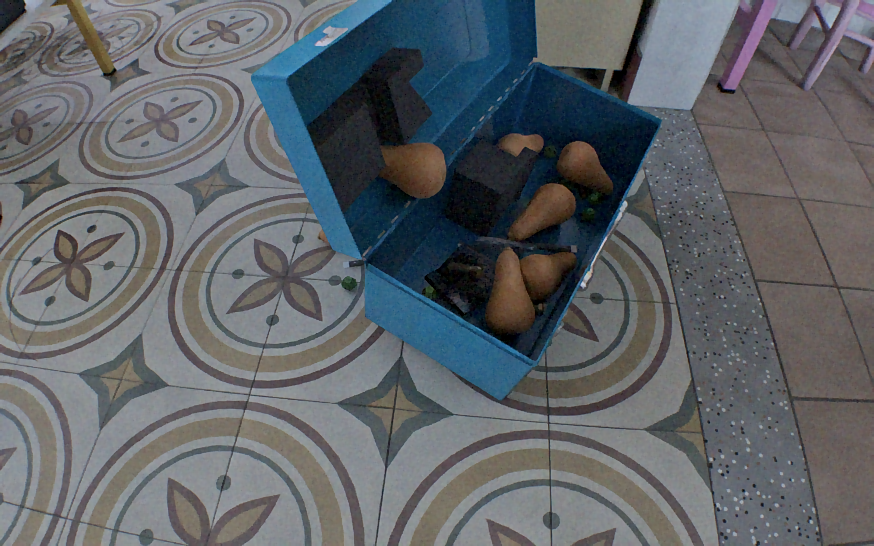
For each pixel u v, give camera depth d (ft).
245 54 3.763
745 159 2.827
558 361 2.133
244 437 2.003
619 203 2.164
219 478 1.908
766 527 1.681
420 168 1.768
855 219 2.525
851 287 2.267
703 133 2.975
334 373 2.150
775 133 2.966
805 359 2.062
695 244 2.467
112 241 2.677
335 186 1.561
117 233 2.710
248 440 1.995
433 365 2.150
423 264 2.353
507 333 2.068
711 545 1.667
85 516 1.826
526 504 1.804
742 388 2.008
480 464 1.899
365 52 1.656
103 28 4.302
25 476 1.921
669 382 2.048
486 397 2.054
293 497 1.857
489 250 2.425
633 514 1.755
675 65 2.865
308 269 2.490
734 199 2.639
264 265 2.518
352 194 1.643
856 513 1.659
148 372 2.193
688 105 3.088
